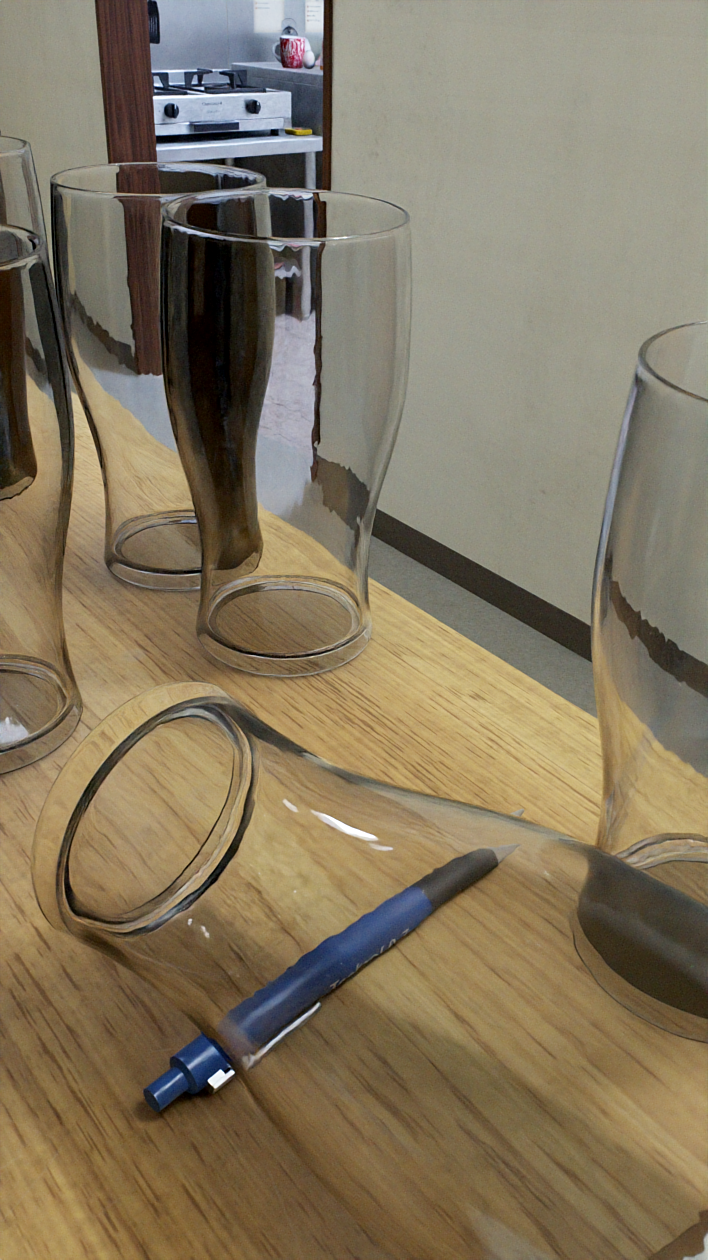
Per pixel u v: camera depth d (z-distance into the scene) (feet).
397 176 6.777
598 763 1.193
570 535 6.486
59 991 0.910
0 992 0.908
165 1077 0.812
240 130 11.577
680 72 5.061
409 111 6.531
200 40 12.595
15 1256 0.721
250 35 12.924
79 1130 0.801
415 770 1.176
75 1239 0.732
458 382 6.878
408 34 6.356
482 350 6.625
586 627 6.593
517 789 1.152
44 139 10.573
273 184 12.902
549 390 6.284
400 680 1.327
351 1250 0.730
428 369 7.070
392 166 6.787
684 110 5.100
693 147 5.118
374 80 6.693
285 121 11.785
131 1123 0.807
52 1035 0.872
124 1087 0.833
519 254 6.167
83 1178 0.769
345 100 6.957
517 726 1.250
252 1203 0.756
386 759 1.191
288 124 11.821
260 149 11.441
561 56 5.557
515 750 1.210
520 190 6.026
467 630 6.944
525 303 6.238
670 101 5.144
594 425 6.092
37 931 0.966
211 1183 0.768
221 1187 0.766
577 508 6.377
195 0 12.374
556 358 6.172
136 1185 0.765
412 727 1.243
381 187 6.924
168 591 1.506
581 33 5.424
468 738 1.228
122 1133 0.800
